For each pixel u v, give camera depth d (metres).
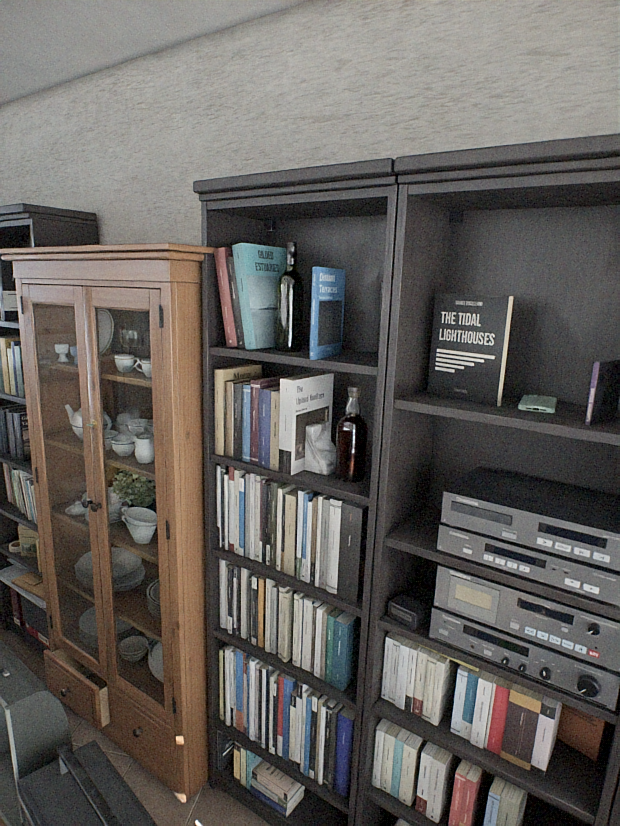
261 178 1.320
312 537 1.517
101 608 1.991
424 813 1.465
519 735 1.268
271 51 1.622
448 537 1.247
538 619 1.157
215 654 1.839
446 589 1.272
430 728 1.390
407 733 1.498
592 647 1.102
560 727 1.357
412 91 1.400
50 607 2.233
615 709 1.110
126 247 1.491
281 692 1.705
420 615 1.361
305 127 1.601
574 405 1.261
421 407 1.226
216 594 1.792
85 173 2.235
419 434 1.423
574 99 1.194
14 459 2.476
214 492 1.703
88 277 1.678
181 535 1.672
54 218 2.061
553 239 1.244
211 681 1.846
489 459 1.424
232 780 1.907
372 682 1.440
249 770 1.850
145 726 1.951
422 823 1.440
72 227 2.126
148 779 1.985
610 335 1.211
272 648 1.696
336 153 1.557
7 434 2.530
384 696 1.487
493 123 1.301
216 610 1.805
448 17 1.316
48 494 2.085
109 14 1.626
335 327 1.448
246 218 1.621
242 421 1.582
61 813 1.042
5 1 1.554
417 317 1.295
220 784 1.959
